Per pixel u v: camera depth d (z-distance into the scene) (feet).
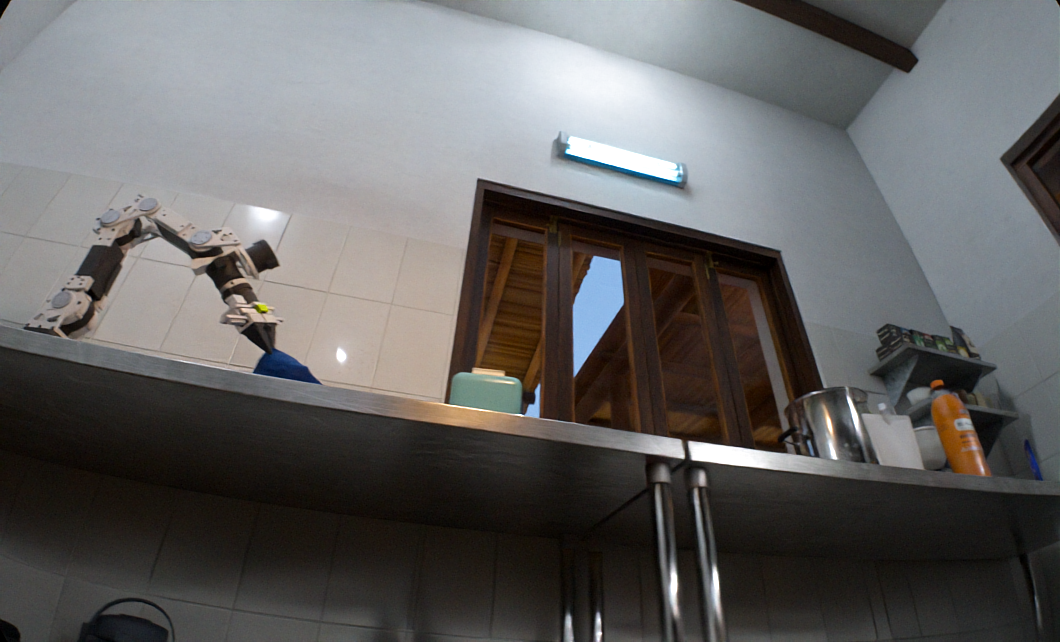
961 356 6.548
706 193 8.269
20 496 3.537
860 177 10.220
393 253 5.904
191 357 4.608
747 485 3.293
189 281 5.023
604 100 9.077
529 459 3.035
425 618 3.952
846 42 9.296
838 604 4.878
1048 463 6.104
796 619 4.690
